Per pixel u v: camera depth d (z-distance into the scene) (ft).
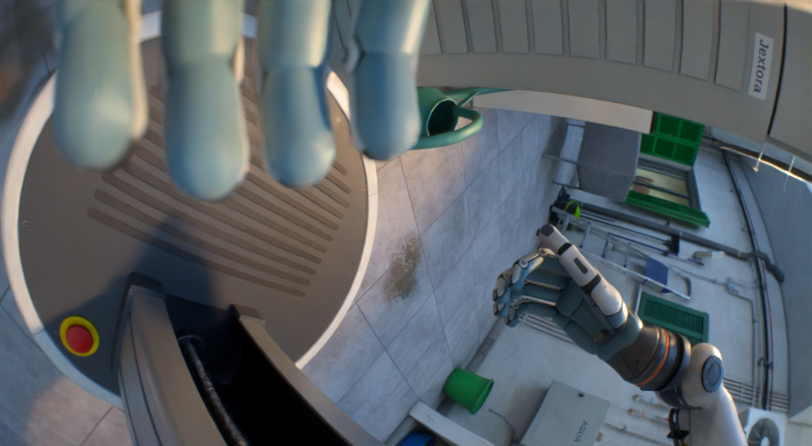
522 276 0.735
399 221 3.105
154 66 0.550
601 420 4.562
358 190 1.392
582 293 0.726
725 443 0.412
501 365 6.749
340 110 1.173
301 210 1.157
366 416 3.672
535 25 0.897
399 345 3.834
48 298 0.363
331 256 1.364
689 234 7.973
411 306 3.794
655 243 8.476
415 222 3.344
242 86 0.809
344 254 1.430
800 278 3.974
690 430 0.542
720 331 5.332
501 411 5.822
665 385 0.589
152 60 0.537
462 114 2.146
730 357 4.635
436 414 4.704
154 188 0.665
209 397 0.614
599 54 0.829
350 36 0.174
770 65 0.394
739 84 0.523
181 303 0.778
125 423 1.038
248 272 1.023
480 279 5.633
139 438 0.341
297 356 1.326
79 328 0.452
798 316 3.576
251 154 0.916
